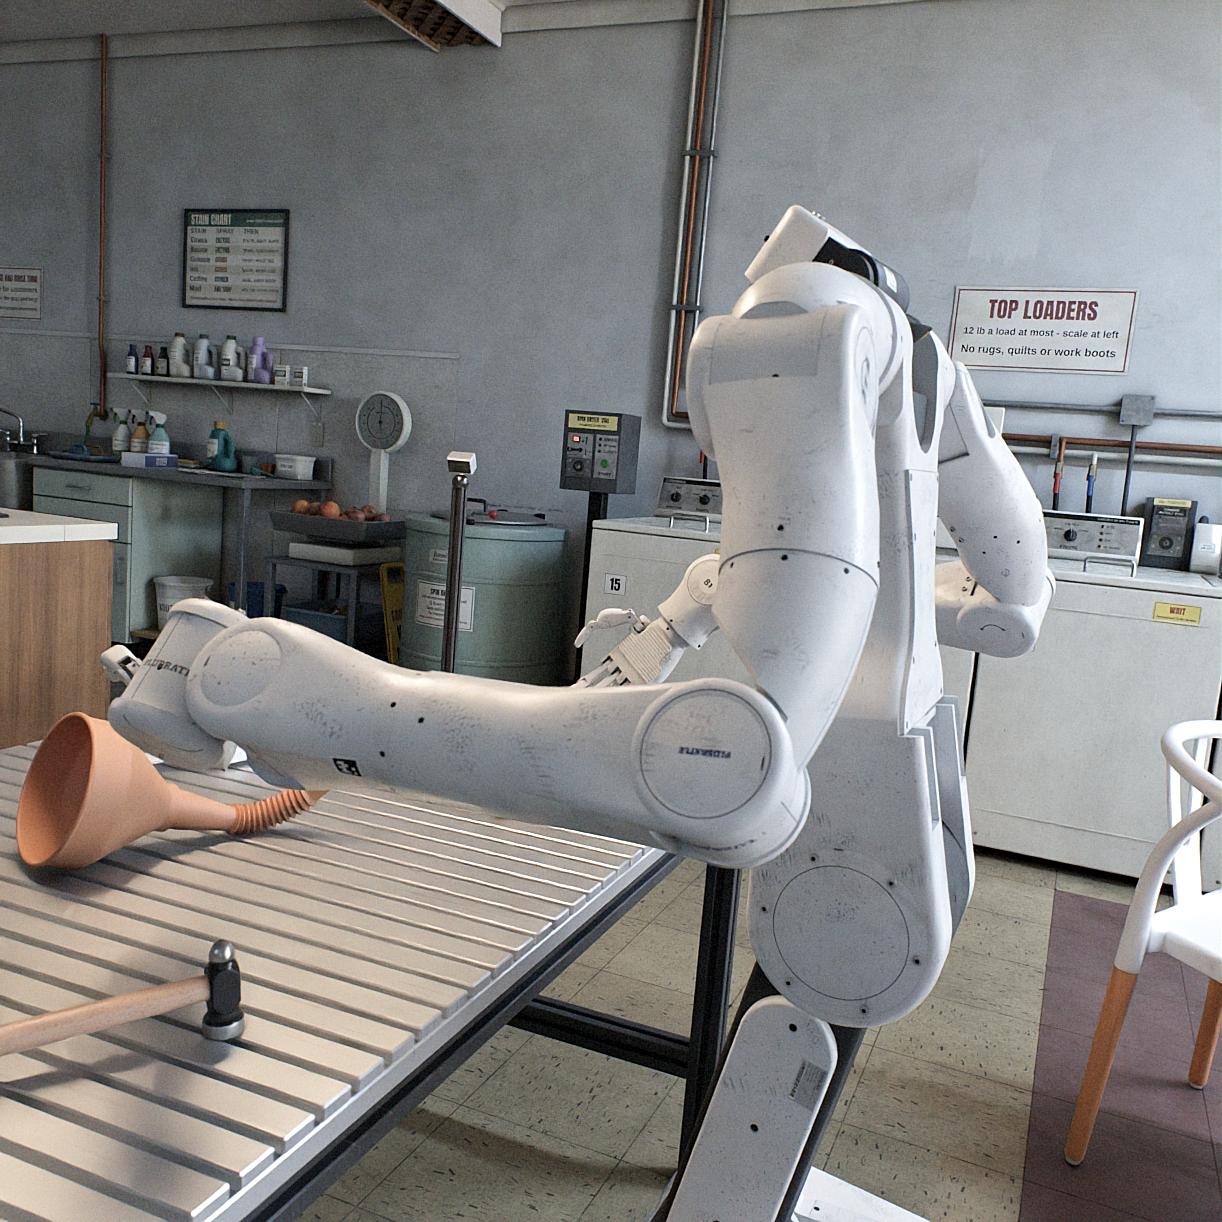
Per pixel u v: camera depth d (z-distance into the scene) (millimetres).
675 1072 1816
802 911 896
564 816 630
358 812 1334
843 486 645
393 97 5110
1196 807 2077
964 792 1005
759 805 576
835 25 4330
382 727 667
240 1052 810
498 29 4846
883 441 853
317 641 704
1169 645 3278
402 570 5026
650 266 4707
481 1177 1809
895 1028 2406
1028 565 1185
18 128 6006
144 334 5808
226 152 5499
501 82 4895
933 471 961
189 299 5667
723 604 640
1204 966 1843
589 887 1164
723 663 3816
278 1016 864
